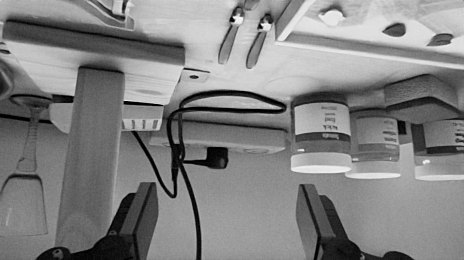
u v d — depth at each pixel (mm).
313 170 409
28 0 227
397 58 264
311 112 384
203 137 525
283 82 362
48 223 541
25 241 527
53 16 245
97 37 266
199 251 375
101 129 280
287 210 666
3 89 347
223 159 537
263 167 671
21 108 486
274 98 415
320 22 230
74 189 265
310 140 377
